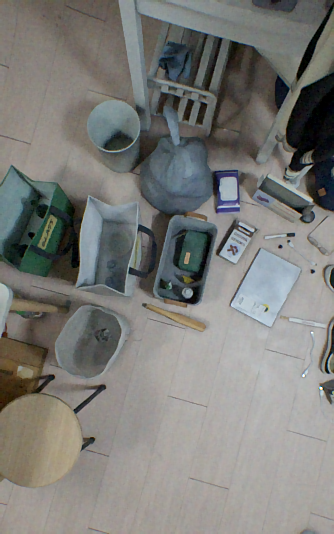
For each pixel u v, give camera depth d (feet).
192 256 5.257
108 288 4.537
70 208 5.278
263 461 5.343
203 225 5.152
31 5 5.684
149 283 5.476
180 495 5.317
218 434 5.362
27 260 4.616
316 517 5.305
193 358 5.418
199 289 5.404
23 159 5.571
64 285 5.472
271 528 5.296
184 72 4.781
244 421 5.372
